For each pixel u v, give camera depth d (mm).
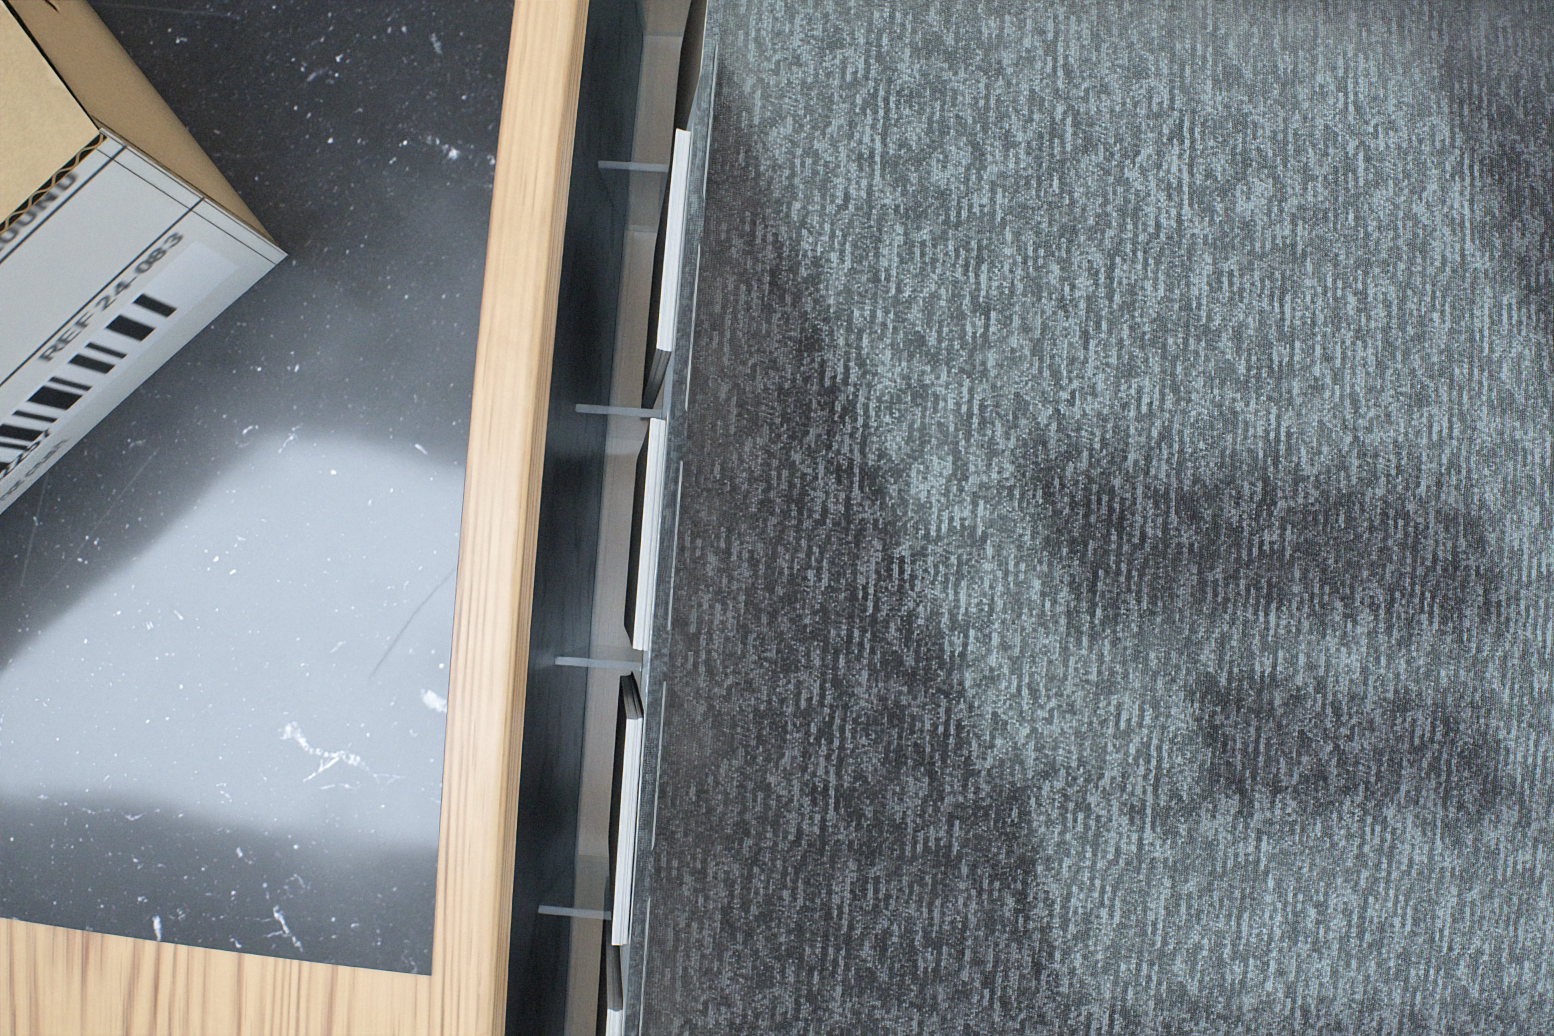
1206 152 1361
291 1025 382
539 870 619
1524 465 1350
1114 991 1331
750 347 1354
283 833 383
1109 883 1335
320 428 387
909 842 1337
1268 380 1353
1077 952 1332
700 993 1331
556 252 404
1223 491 1349
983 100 1363
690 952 1333
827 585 1346
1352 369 1353
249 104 391
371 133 390
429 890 382
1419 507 1348
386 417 387
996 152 1361
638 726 531
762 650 1343
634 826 530
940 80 1364
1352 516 1348
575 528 661
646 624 532
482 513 387
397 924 382
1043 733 1340
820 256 1357
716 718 1341
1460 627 1344
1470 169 1361
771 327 1355
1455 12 1367
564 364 588
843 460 1350
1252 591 1345
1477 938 1332
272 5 392
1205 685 1342
